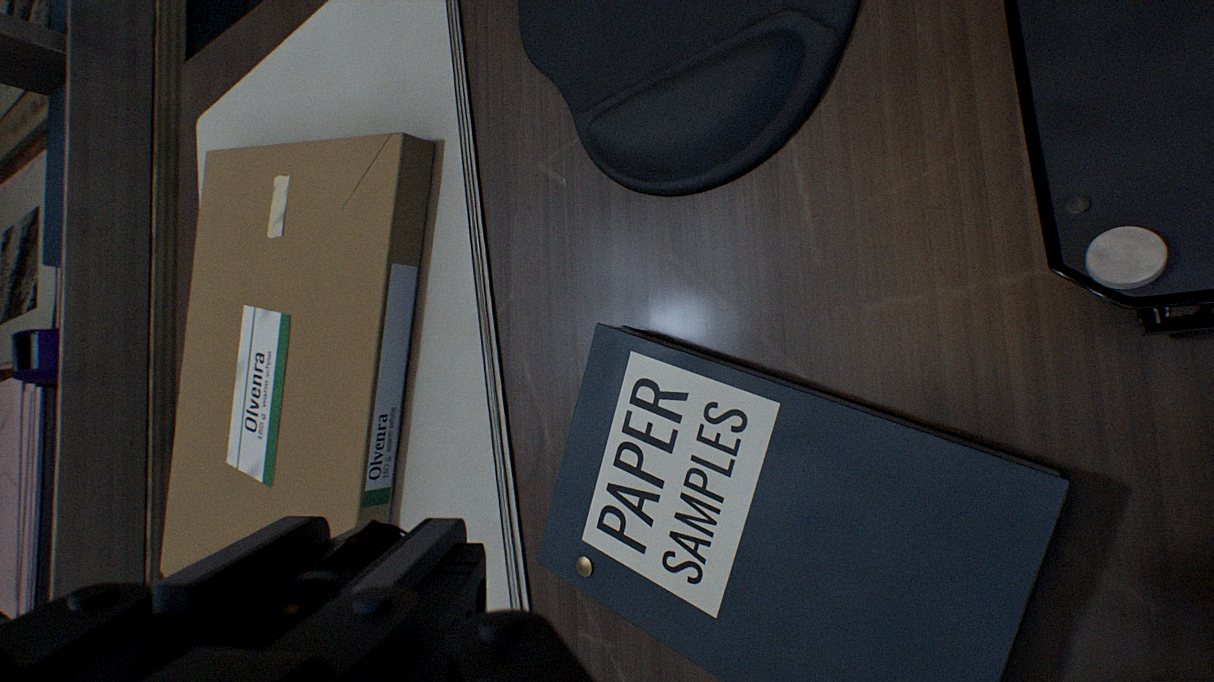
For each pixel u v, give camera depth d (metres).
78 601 0.079
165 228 0.710
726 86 0.281
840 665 0.237
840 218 0.269
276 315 0.468
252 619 0.101
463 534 0.123
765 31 0.285
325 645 0.070
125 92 0.695
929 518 0.223
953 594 0.217
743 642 0.260
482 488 0.374
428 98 0.420
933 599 0.221
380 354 0.400
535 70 0.376
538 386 0.363
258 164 0.496
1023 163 0.232
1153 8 0.176
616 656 0.324
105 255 0.666
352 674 0.065
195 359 0.546
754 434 0.262
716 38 0.301
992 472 0.212
